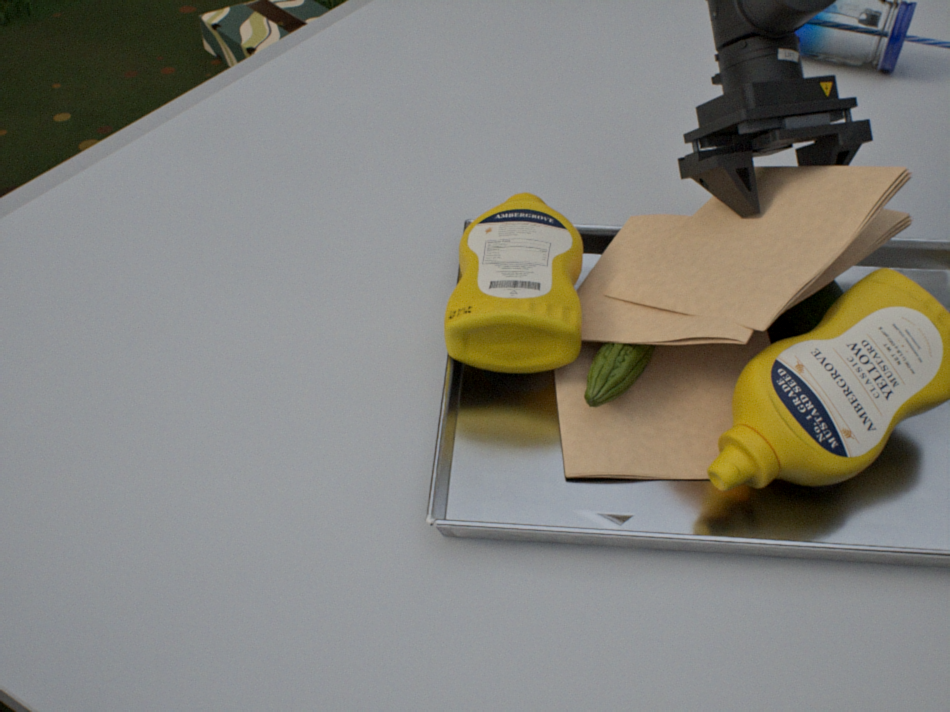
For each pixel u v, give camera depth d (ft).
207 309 2.410
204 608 1.763
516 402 2.164
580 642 1.714
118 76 9.262
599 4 3.874
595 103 3.242
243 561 1.841
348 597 1.781
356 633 1.725
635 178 2.886
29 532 1.890
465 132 3.089
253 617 1.749
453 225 2.694
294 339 2.326
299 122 3.132
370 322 2.375
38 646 1.703
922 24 3.738
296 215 2.727
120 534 1.887
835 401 1.877
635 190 2.836
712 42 3.609
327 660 1.685
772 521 1.916
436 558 1.848
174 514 1.925
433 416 2.133
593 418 2.098
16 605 1.766
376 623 1.741
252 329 2.353
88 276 2.509
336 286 2.483
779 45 2.148
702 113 2.251
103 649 1.699
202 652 1.696
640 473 1.990
